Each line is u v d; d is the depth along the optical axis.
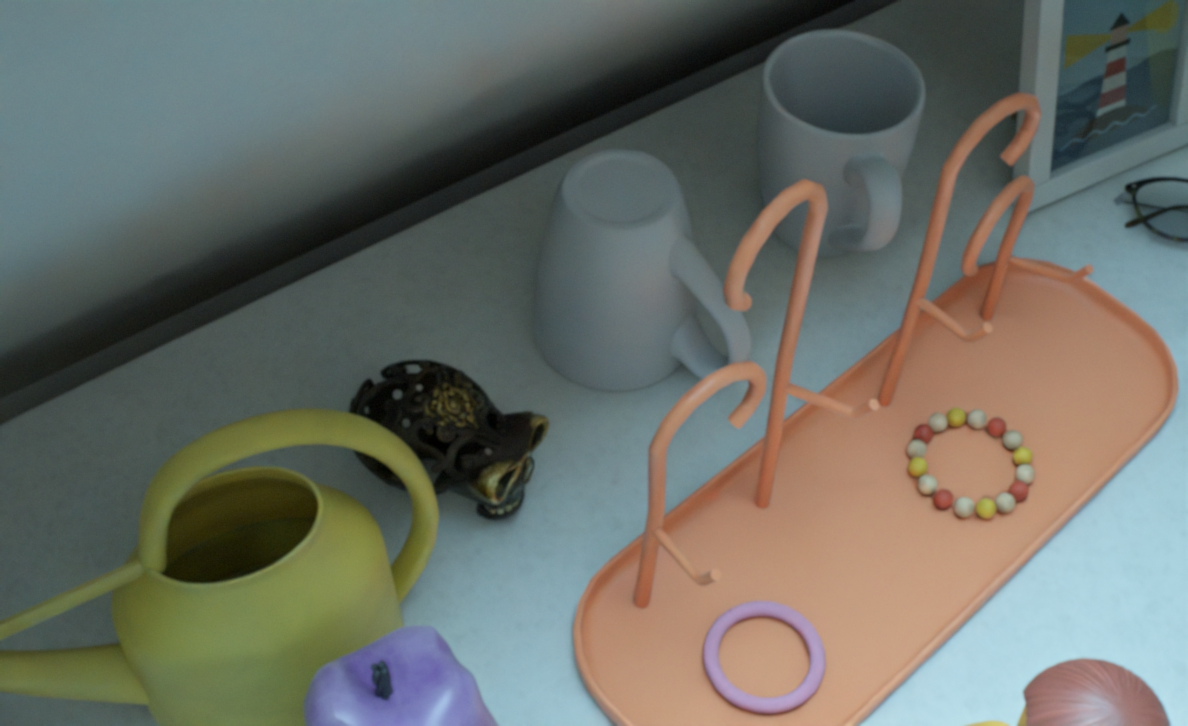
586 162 0.711
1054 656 0.663
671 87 1.197
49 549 0.693
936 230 0.648
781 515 0.705
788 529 0.700
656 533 0.624
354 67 0.481
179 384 0.755
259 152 0.551
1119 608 0.678
